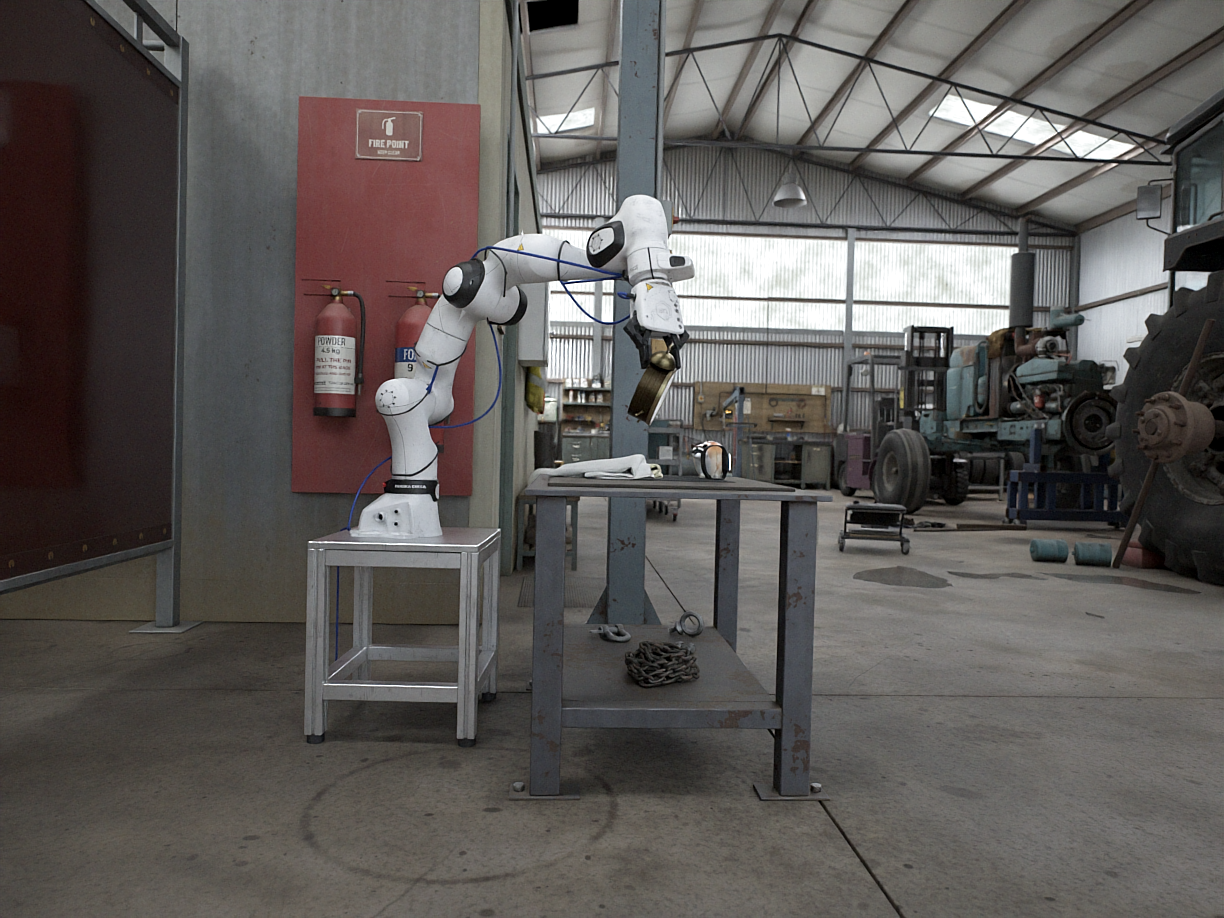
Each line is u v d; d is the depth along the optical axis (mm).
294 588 3096
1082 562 5309
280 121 3065
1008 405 8662
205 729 1956
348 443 3031
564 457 14466
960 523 7720
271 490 3087
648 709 1630
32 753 1784
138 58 2645
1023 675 2618
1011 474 8062
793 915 1235
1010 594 4143
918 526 7716
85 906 1212
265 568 3091
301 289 3012
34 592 3045
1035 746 1980
